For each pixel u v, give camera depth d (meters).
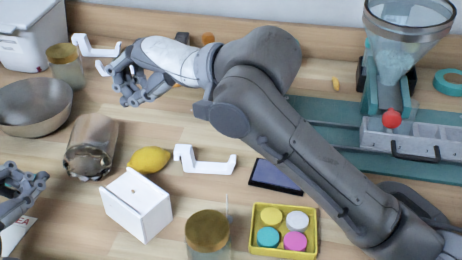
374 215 0.515
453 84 0.966
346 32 1.029
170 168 0.814
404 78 0.762
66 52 0.946
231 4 1.063
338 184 0.506
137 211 0.674
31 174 0.676
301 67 1.057
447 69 1.008
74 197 0.767
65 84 0.913
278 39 0.522
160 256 0.680
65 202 0.759
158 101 0.963
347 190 0.509
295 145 0.491
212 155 0.839
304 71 1.045
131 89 0.668
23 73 1.041
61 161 0.831
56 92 0.933
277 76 0.500
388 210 0.520
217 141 0.867
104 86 1.004
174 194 0.769
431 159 0.774
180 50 0.594
